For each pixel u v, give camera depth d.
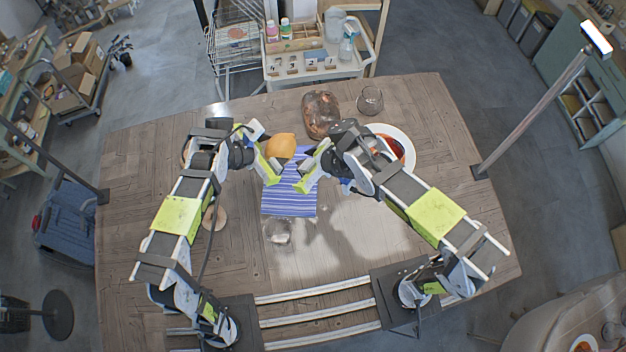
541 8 2.186
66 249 1.489
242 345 0.700
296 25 1.340
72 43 1.950
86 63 1.923
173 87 2.271
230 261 0.840
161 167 0.967
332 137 0.553
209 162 0.538
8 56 1.556
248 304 0.759
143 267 0.366
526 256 1.684
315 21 1.337
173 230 0.418
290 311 0.783
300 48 1.325
